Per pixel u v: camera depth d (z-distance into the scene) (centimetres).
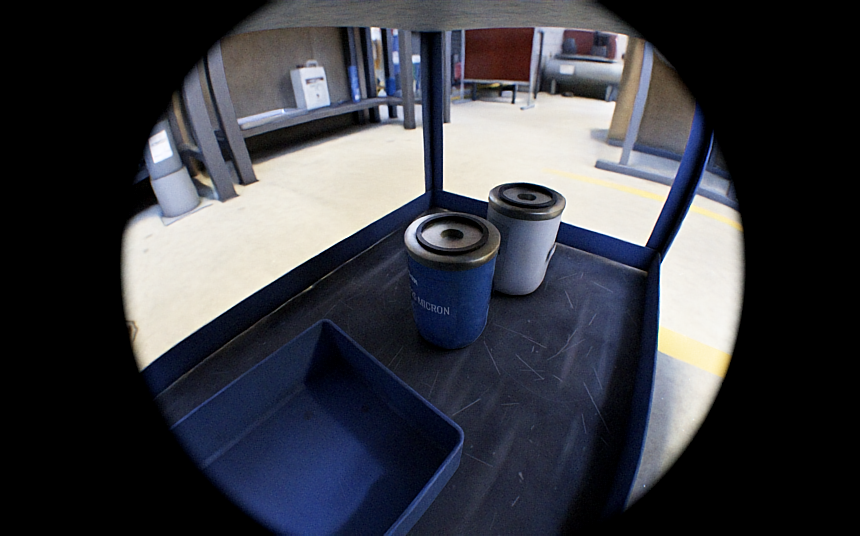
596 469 21.4
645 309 35.9
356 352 25.9
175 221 92.6
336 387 28.4
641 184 108.6
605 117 253.5
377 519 19.0
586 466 21.7
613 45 359.1
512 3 21.0
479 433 24.8
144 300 58.2
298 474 21.5
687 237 75.1
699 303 53.5
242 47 135.5
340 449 23.4
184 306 56.8
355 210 92.1
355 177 118.0
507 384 28.7
